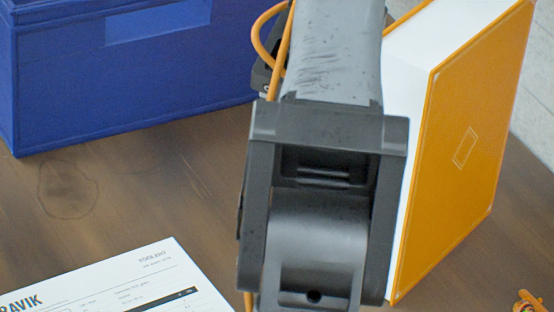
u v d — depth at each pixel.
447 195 1.382
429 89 1.245
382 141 0.850
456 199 1.406
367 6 0.917
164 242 1.425
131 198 1.473
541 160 1.586
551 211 1.512
